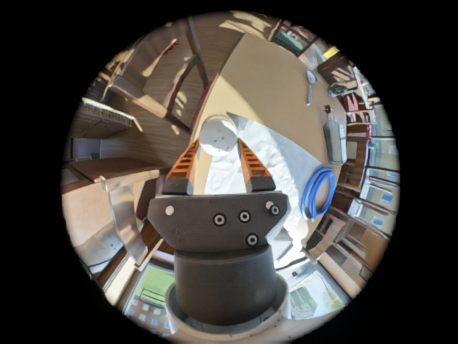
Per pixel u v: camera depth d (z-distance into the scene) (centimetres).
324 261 61.3
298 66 14.6
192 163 7.8
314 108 20.4
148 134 73.8
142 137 73.0
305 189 27.0
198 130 19.4
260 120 20.4
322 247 35.6
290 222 31.2
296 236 35.4
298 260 75.8
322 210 31.8
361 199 35.4
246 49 12.3
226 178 23.2
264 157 23.0
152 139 76.4
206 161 21.5
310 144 23.8
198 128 19.2
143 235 50.8
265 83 17.3
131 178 15.0
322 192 30.6
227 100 18.1
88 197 12.1
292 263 72.2
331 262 51.6
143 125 69.3
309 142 23.6
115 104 46.5
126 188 14.4
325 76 60.0
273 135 21.8
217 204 5.3
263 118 20.3
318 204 32.1
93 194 14.9
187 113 75.7
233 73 15.6
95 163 24.9
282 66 15.0
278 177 25.1
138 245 18.6
